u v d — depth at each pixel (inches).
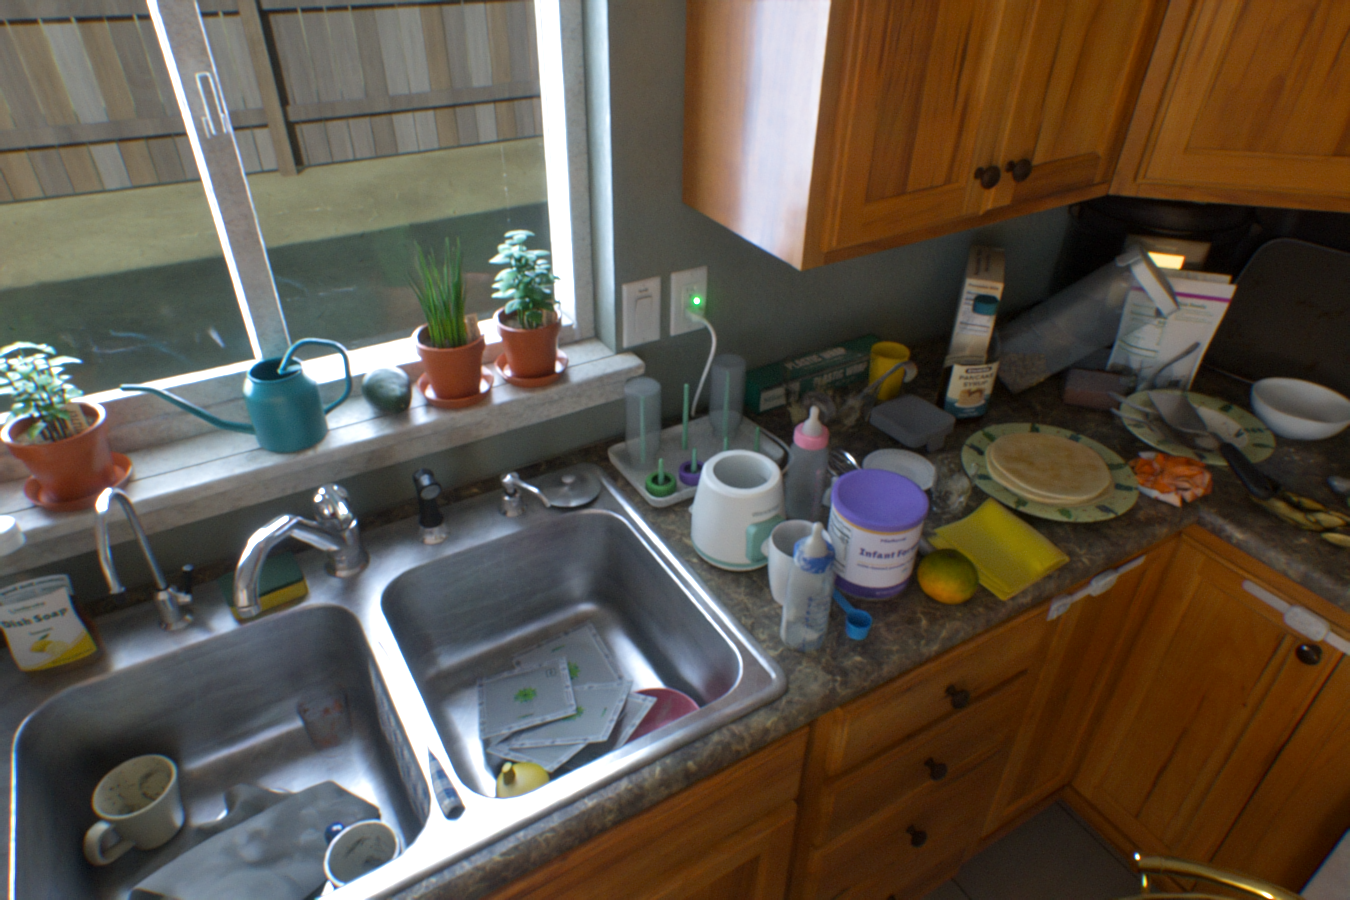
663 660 52.73
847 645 45.27
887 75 41.29
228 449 47.50
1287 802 57.45
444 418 50.52
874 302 67.63
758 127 45.23
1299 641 53.66
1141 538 53.16
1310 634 52.49
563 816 37.16
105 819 41.84
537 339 51.50
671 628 50.67
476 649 54.15
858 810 51.72
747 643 45.03
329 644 48.30
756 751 42.81
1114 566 55.91
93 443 42.18
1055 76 47.23
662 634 51.97
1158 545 57.80
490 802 37.50
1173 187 54.73
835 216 43.84
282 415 46.00
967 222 50.23
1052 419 63.43
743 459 50.03
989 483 55.60
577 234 54.44
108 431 43.19
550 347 52.70
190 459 46.70
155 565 43.52
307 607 46.80
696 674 49.24
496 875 35.43
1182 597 59.42
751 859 48.13
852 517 45.44
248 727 48.37
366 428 49.41
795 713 41.95
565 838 36.74
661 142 51.07
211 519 48.35
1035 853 74.83
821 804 49.75
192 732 46.72
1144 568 58.25
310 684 49.19
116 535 45.65
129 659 43.65
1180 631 60.66
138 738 45.27
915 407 61.63
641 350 58.02
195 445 47.75
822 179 43.05
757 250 58.92
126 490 44.46
